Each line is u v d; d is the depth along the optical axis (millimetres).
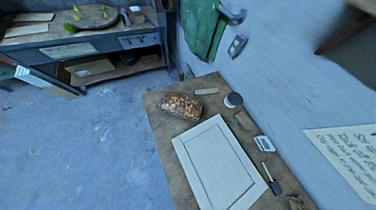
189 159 431
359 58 235
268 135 557
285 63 371
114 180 1013
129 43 1008
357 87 251
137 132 1254
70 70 1174
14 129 1101
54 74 1162
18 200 863
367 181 286
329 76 287
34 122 1159
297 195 446
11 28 750
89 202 917
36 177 947
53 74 1150
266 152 522
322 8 257
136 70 1477
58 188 933
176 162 451
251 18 422
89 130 1196
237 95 589
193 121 538
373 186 279
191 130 490
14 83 1340
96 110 1315
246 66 528
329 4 246
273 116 489
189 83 671
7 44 691
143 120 1332
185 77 1434
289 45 343
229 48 541
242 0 429
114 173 1039
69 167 1014
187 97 482
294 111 399
